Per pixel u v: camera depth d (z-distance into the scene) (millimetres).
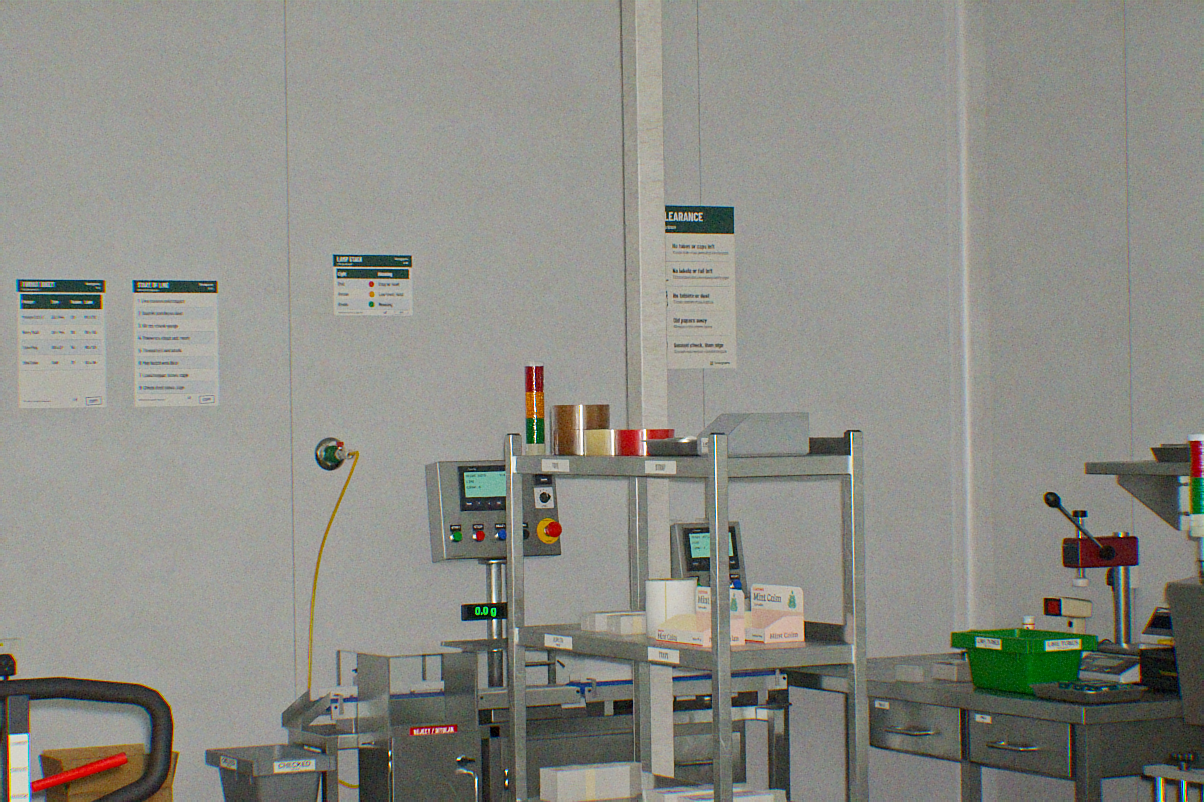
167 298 7195
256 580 7296
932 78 8238
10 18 7023
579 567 7711
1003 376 8171
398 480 7476
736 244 7940
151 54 7184
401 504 7479
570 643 5666
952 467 8254
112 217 7135
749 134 7962
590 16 7742
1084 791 6706
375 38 7459
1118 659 7177
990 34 8203
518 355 7635
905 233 8191
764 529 7972
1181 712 6786
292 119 7353
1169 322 7555
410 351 7495
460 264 7562
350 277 7418
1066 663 6998
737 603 5357
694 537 7708
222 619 7254
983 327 8240
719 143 7919
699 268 7884
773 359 7990
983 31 8227
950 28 8262
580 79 7727
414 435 7497
